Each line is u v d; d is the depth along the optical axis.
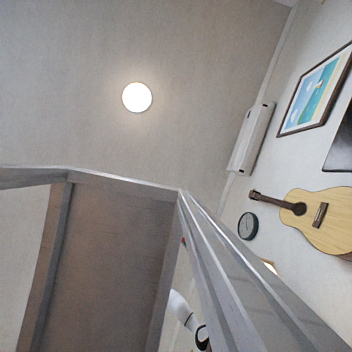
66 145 2.089
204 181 2.175
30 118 2.057
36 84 2.037
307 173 1.051
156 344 0.453
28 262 2.159
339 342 0.062
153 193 0.429
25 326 0.438
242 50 2.094
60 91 2.050
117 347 0.489
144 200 0.467
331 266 0.772
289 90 1.567
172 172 2.154
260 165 1.614
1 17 1.987
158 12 2.035
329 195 0.784
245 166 1.700
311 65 1.395
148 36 2.046
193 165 2.158
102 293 0.479
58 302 0.476
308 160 1.078
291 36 1.930
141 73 2.069
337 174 0.876
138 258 0.476
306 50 1.544
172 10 2.039
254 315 0.064
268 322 0.063
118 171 2.130
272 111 1.707
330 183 0.894
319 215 0.789
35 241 2.147
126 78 2.066
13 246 2.141
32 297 0.434
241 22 2.075
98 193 0.462
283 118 1.463
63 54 2.027
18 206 2.114
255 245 1.298
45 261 0.430
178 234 0.437
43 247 0.427
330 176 0.907
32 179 0.315
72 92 2.055
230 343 0.075
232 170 1.797
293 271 0.931
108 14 2.018
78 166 2.109
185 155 2.147
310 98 1.245
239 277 0.087
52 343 0.482
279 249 1.065
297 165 1.152
